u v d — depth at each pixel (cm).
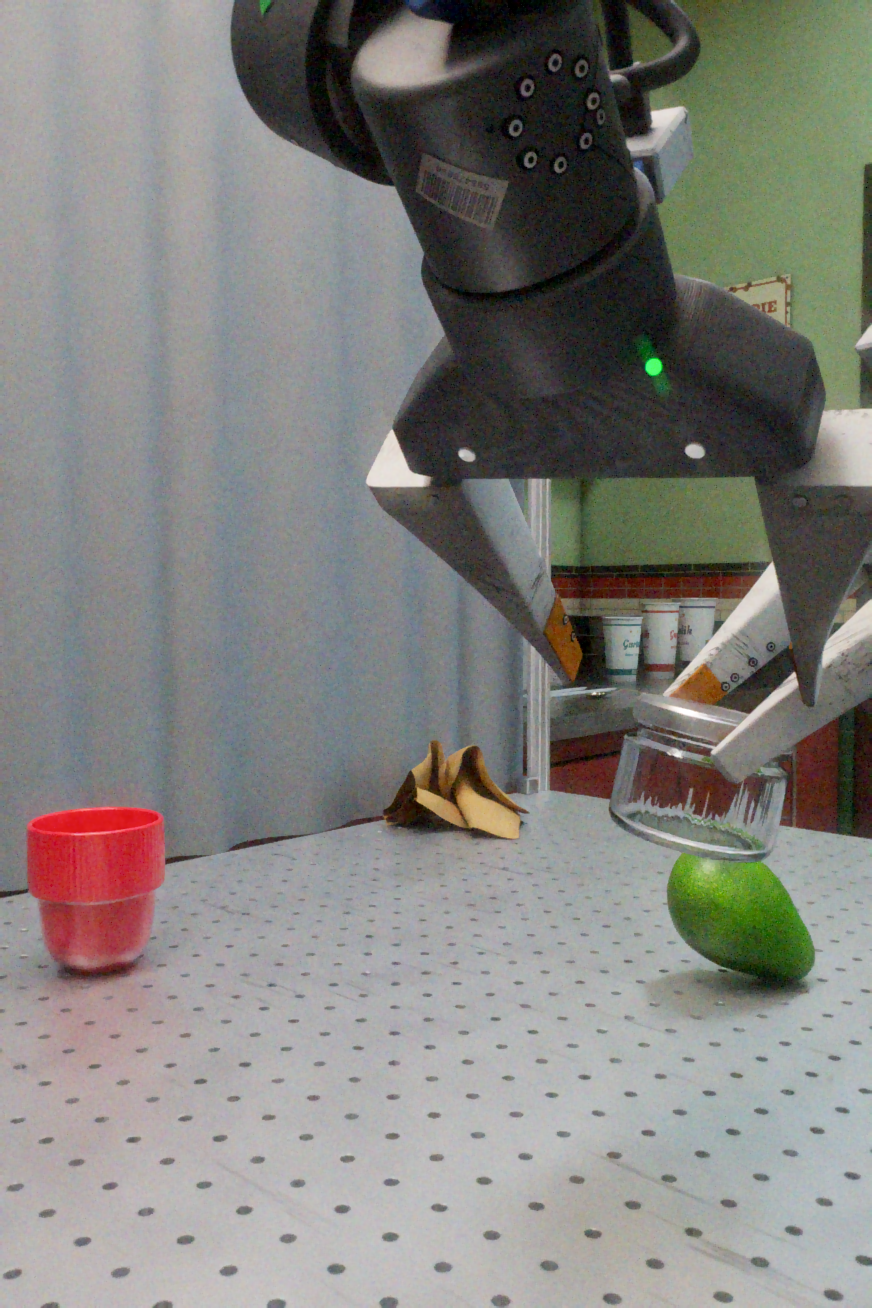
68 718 86.3
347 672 108.4
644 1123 46.8
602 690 202.6
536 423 31.3
